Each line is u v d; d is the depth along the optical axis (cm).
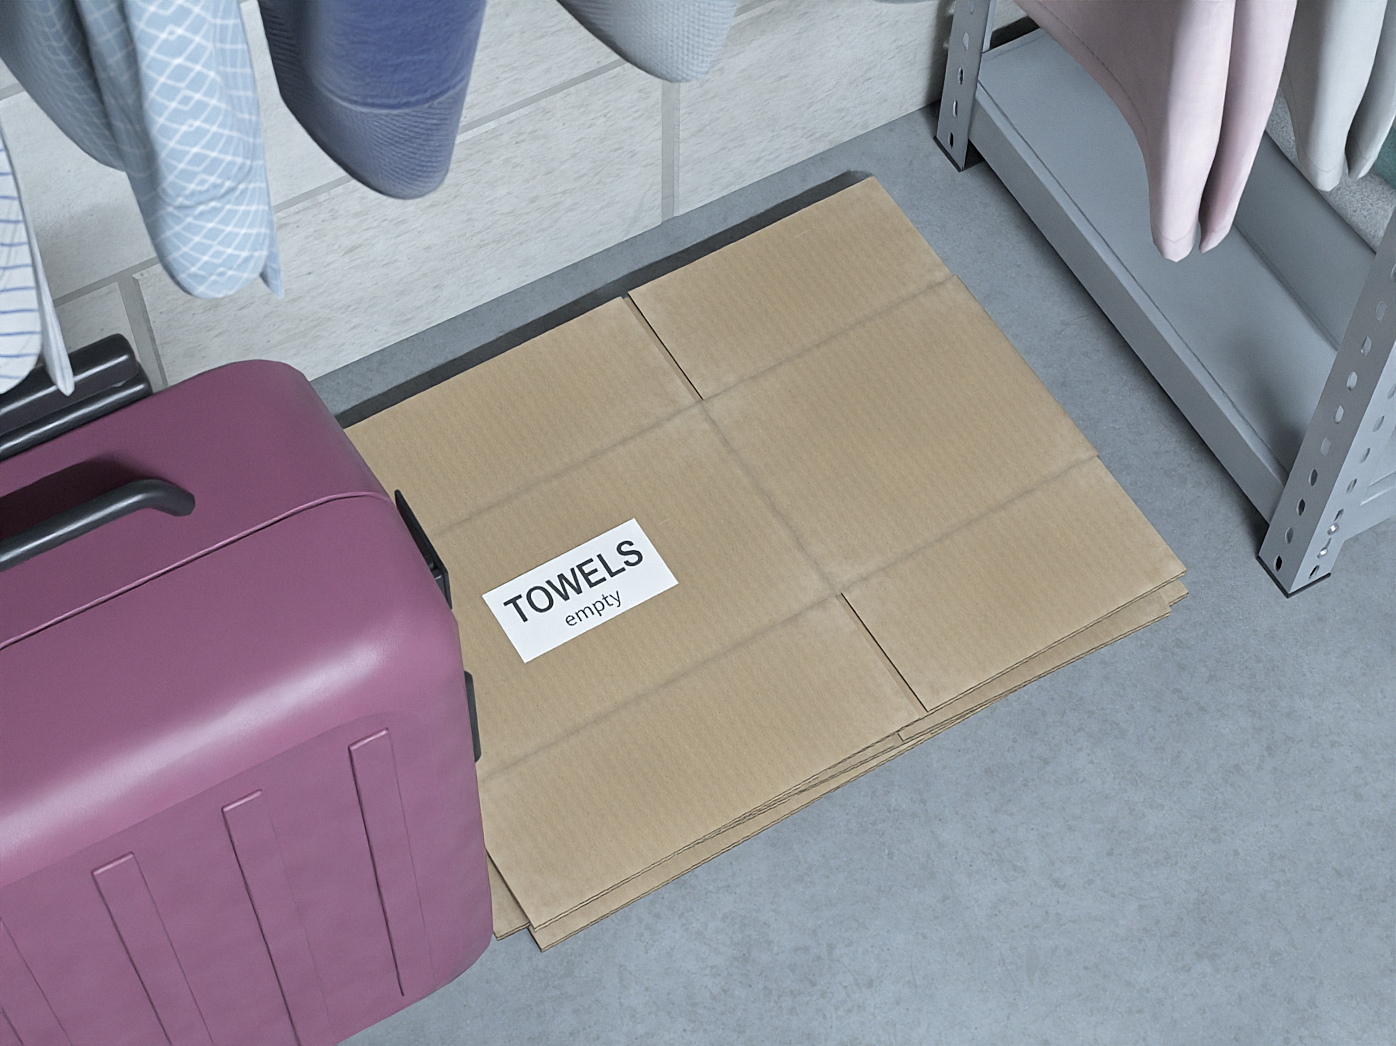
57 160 161.0
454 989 170.1
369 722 128.6
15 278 85.9
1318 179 131.7
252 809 128.9
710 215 201.5
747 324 193.3
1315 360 184.8
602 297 197.6
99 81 88.6
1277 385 183.7
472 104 177.5
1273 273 188.5
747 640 180.2
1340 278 188.3
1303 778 178.5
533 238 193.5
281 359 189.2
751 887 174.0
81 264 169.8
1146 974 171.3
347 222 180.6
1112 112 195.6
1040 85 196.8
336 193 177.6
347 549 128.2
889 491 186.3
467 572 182.4
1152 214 130.0
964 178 203.7
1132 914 173.4
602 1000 169.9
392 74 88.9
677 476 186.6
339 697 126.1
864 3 191.7
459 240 188.9
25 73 101.2
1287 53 134.4
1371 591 185.9
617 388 190.3
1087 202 191.4
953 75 197.6
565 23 175.9
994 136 196.4
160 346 180.7
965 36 193.3
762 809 175.0
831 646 180.0
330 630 125.9
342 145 94.1
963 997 170.4
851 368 191.4
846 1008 169.9
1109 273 189.2
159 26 78.0
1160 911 173.5
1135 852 175.6
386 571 128.3
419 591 128.6
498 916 170.7
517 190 187.8
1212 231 128.9
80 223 166.6
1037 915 173.3
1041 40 199.0
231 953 142.2
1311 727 180.5
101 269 171.2
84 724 123.2
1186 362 184.8
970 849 175.6
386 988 158.1
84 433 131.4
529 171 186.8
